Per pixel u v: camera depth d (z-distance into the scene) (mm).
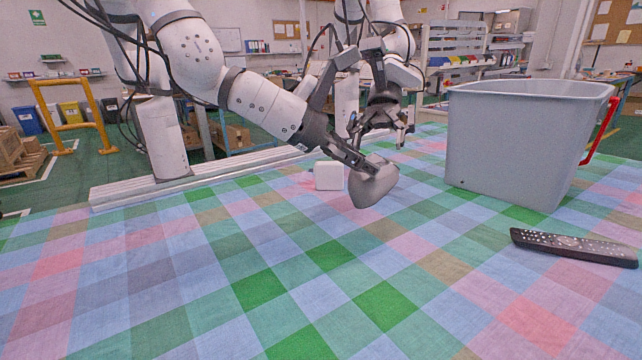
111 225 683
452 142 760
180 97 3545
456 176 790
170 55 376
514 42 3111
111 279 515
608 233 586
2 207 2801
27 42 5399
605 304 428
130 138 5074
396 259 536
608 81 3662
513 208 689
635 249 538
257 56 7885
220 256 563
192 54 374
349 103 1085
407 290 467
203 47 380
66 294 485
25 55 5436
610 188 764
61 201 2875
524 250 547
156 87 748
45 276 528
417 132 1342
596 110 595
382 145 1179
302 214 698
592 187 773
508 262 518
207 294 474
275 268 526
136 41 403
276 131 457
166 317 435
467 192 772
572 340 378
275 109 437
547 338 382
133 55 696
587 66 5901
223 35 7234
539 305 431
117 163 3872
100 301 469
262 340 394
